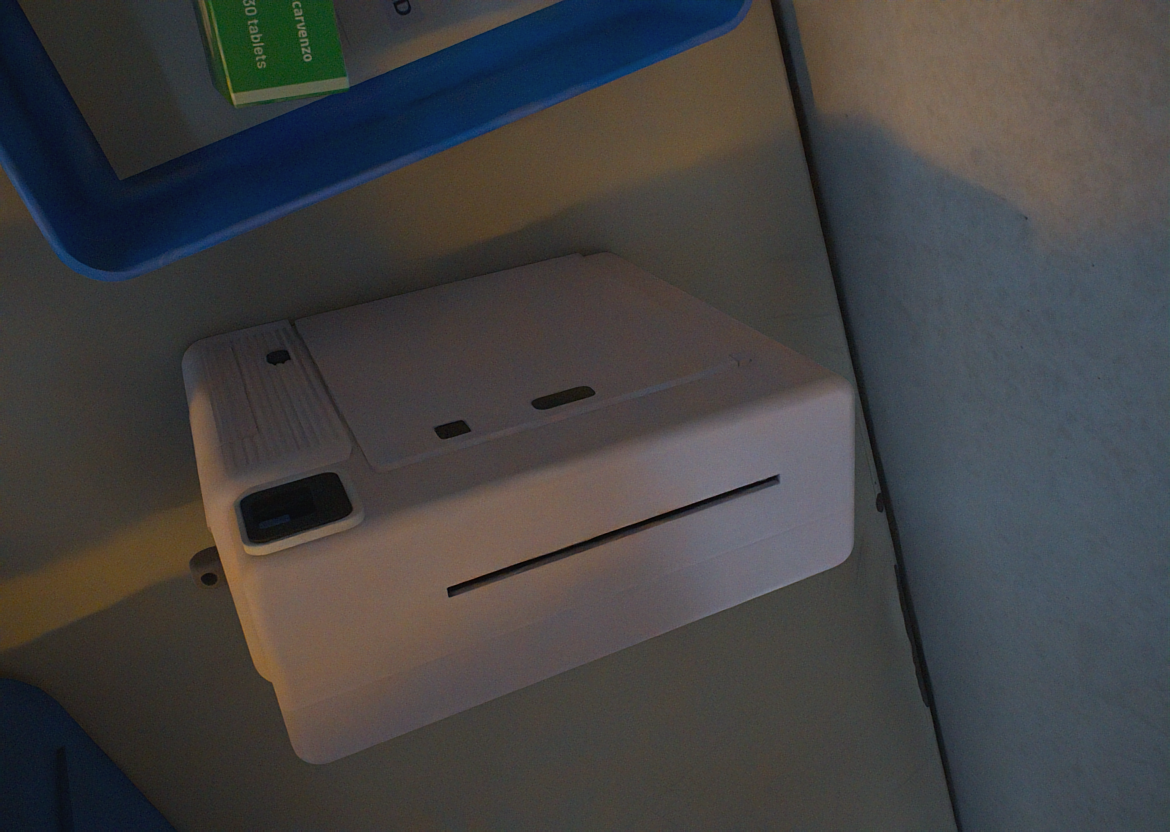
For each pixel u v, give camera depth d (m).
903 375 0.358
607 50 0.254
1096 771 0.371
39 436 0.257
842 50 0.299
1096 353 0.264
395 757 0.340
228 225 0.217
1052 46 0.229
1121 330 0.252
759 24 0.301
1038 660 0.370
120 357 0.259
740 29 0.299
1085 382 0.274
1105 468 0.284
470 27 0.262
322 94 0.205
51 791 0.239
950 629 0.424
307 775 0.328
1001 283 0.285
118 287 0.253
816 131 0.332
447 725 0.345
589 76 0.240
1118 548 0.296
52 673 0.281
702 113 0.303
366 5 0.250
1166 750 0.324
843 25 0.293
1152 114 0.214
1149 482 0.270
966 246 0.291
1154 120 0.214
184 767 0.308
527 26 0.269
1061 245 0.257
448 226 0.283
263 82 0.200
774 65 0.308
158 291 0.257
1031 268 0.271
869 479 0.388
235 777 0.317
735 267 0.328
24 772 0.236
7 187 0.235
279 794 0.326
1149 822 0.355
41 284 0.245
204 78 0.241
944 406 0.344
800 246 0.336
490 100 0.244
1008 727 0.420
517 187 0.287
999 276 0.285
